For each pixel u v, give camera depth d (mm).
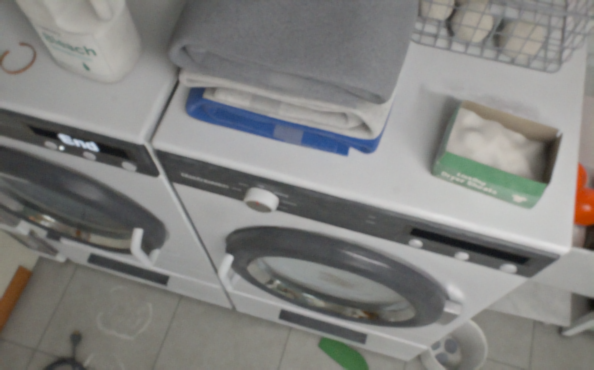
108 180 1120
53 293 2131
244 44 708
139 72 936
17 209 1444
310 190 865
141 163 957
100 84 925
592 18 791
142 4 1005
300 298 1423
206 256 1473
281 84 731
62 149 1010
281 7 743
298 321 1756
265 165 855
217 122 879
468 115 841
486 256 882
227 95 803
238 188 929
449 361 2007
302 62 700
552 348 2029
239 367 2005
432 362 1849
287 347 2036
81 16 816
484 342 1814
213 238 1281
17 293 2100
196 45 727
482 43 961
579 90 915
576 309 2093
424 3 942
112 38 847
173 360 2017
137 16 992
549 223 809
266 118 826
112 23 832
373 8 742
